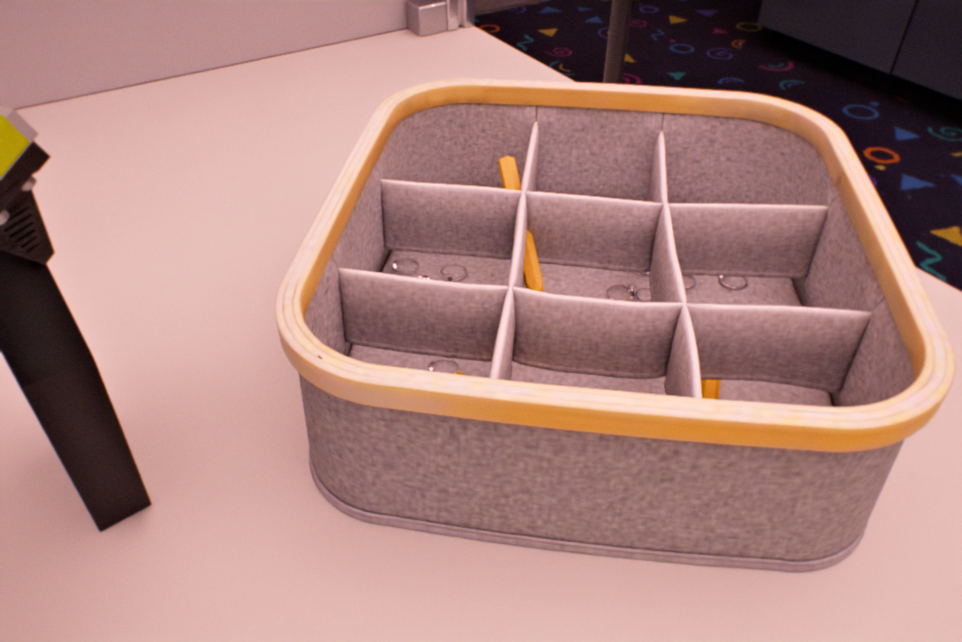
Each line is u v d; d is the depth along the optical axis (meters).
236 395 0.481
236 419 0.465
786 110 0.541
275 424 0.462
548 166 0.611
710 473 0.344
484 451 0.355
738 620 0.366
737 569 0.387
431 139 0.596
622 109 0.573
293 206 0.653
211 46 0.867
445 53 0.921
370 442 0.365
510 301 0.422
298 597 0.375
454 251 0.548
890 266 0.396
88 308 0.547
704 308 0.422
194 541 0.400
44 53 0.783
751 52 3.063
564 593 0.377
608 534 0.381
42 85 0.798
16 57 0.772
